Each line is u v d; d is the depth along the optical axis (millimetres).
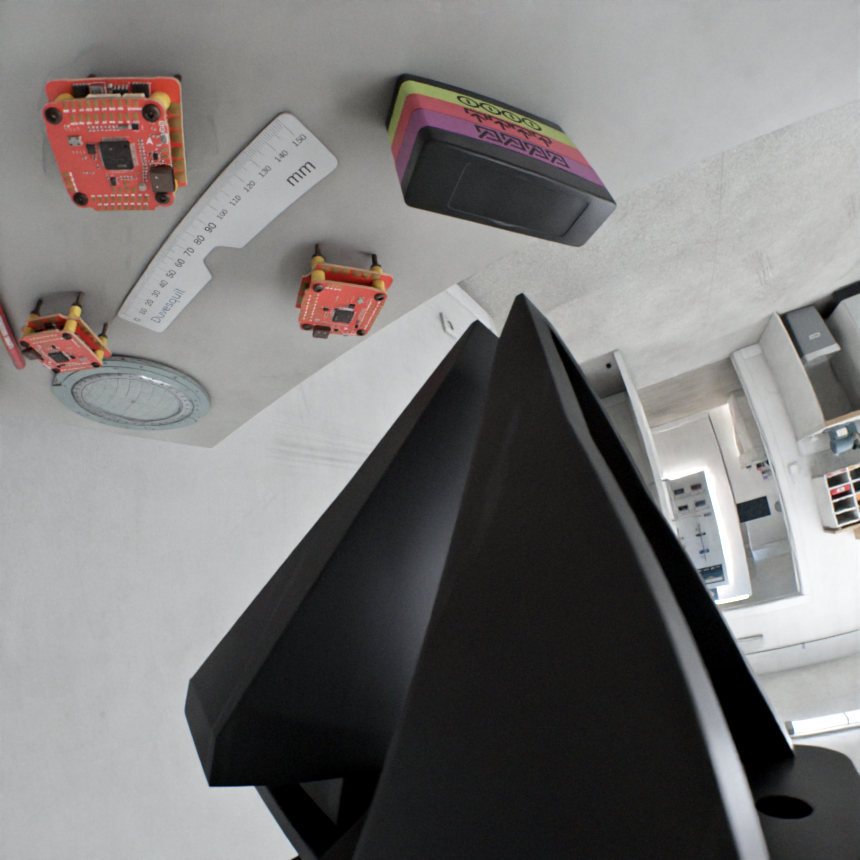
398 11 69
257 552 475
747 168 820
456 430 55
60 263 124
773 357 2024
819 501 1769
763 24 52
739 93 81
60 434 307
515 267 1386
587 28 72
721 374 2851
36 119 64
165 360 226
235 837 284
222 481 465
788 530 1956
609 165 128
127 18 50
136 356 213
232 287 177
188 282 163
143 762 258
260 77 82
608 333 1977
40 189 88
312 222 148
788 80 68
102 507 328
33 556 253
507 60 86
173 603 361
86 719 236
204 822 270
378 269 168
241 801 315
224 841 273
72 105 53
